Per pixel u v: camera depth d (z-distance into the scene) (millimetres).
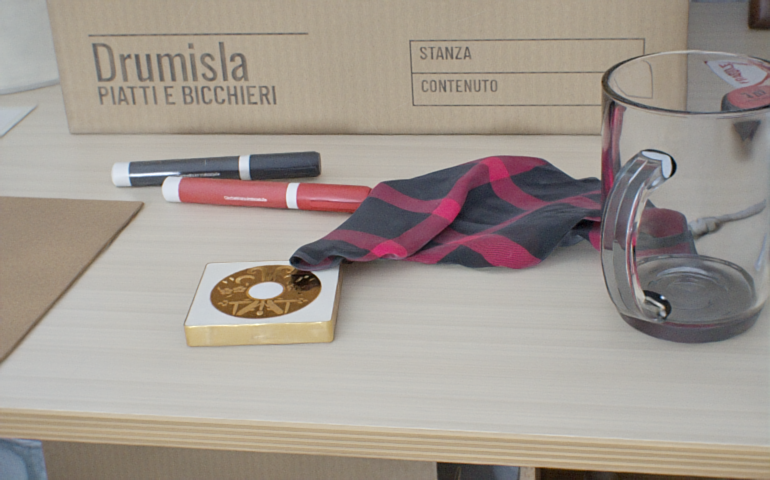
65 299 676
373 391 578
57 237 740
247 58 865
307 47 855
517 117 857
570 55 834
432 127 869
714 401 558
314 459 1122
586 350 602
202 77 875
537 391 572
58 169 848
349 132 879
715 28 1070
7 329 642
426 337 621
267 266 673
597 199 720
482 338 617
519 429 545
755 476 532
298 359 608
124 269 705
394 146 857
